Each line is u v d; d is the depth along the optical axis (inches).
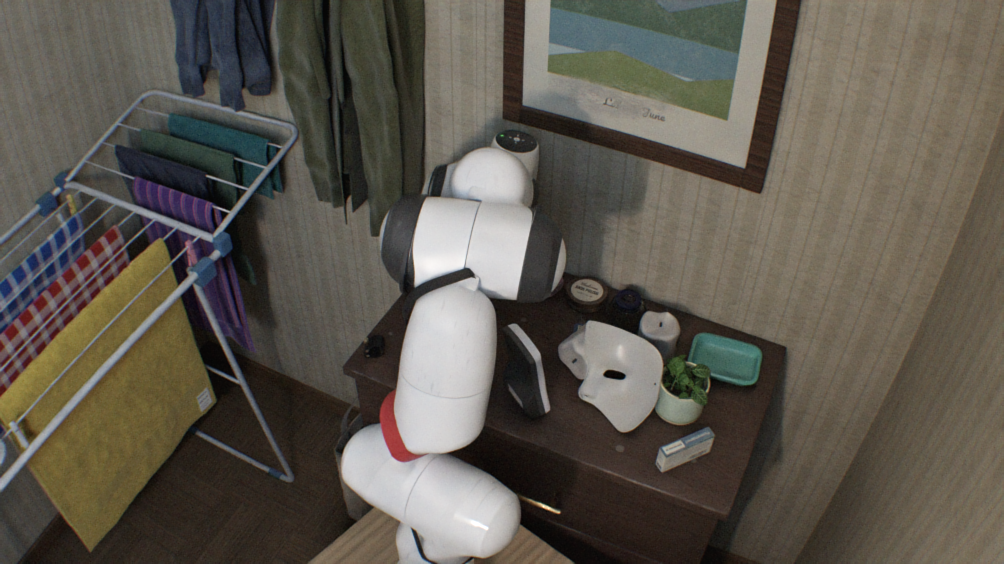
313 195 73.41
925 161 45.88
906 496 39.26
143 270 60.46
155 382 65.62
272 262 82.82
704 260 58.95
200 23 57.68
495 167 40.78
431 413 38.41
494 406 56.21
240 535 83.09
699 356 59.30
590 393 56.38
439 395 37.87
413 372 37.96
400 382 39.16
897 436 48.13
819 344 58.77
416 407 38.59
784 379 62.48
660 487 51.63
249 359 97.54
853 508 54.74
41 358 52.77
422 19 55.71
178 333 66.71
